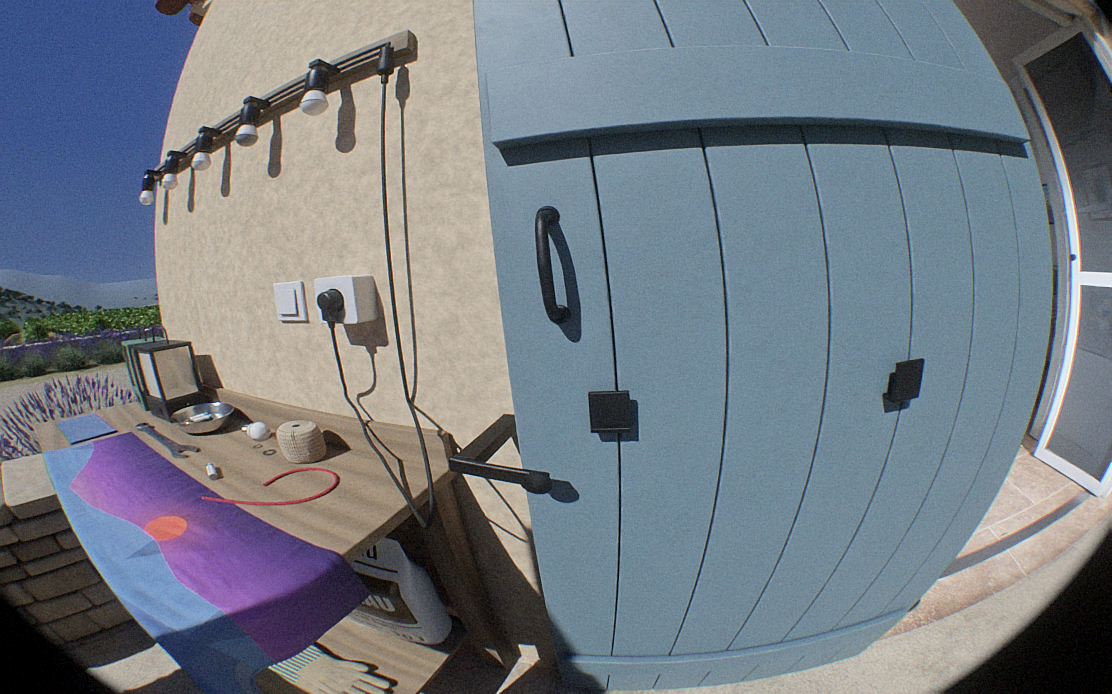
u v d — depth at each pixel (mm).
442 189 506
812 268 301
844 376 295
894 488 271
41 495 285
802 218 301
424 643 438
